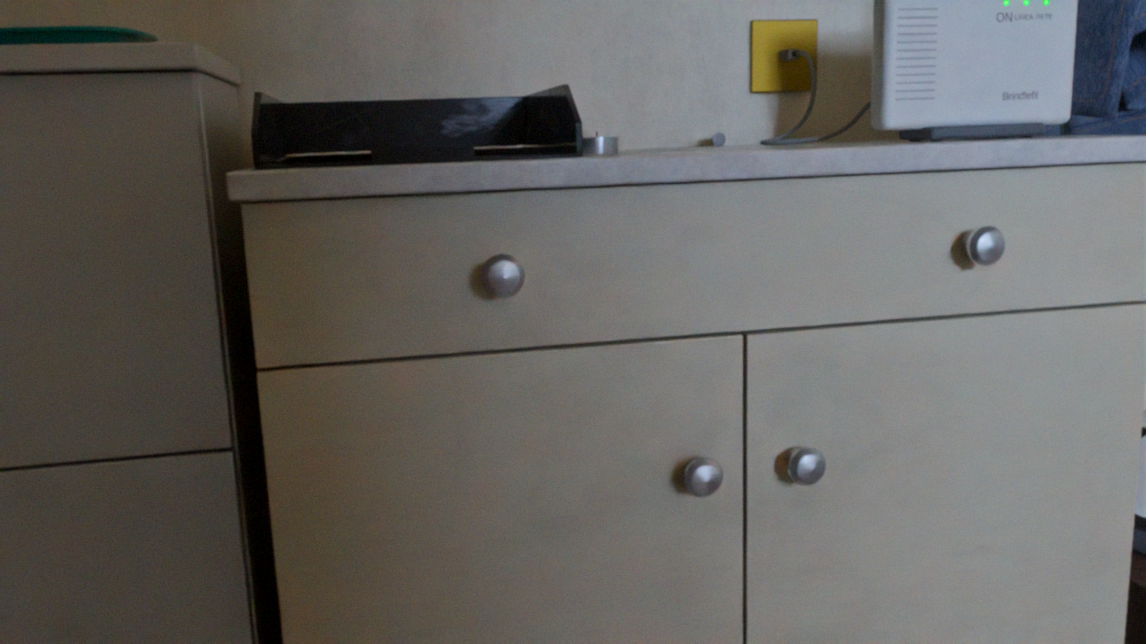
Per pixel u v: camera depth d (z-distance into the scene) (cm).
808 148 79.7
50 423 77.1
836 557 86.7
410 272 74.6
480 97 104.0
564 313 77.6
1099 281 86.9
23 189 73.6
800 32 108.9
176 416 78.9
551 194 75.7
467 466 78.3
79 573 79.6
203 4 97.0
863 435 85.0
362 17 100.1
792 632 87.2
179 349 78.0
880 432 85.3
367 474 76.8
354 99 101.4
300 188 70.4
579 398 79.2
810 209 80.2
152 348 77.6
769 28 108.1
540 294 76.9
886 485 86.4
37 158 73.4
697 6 106.8
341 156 79.6
